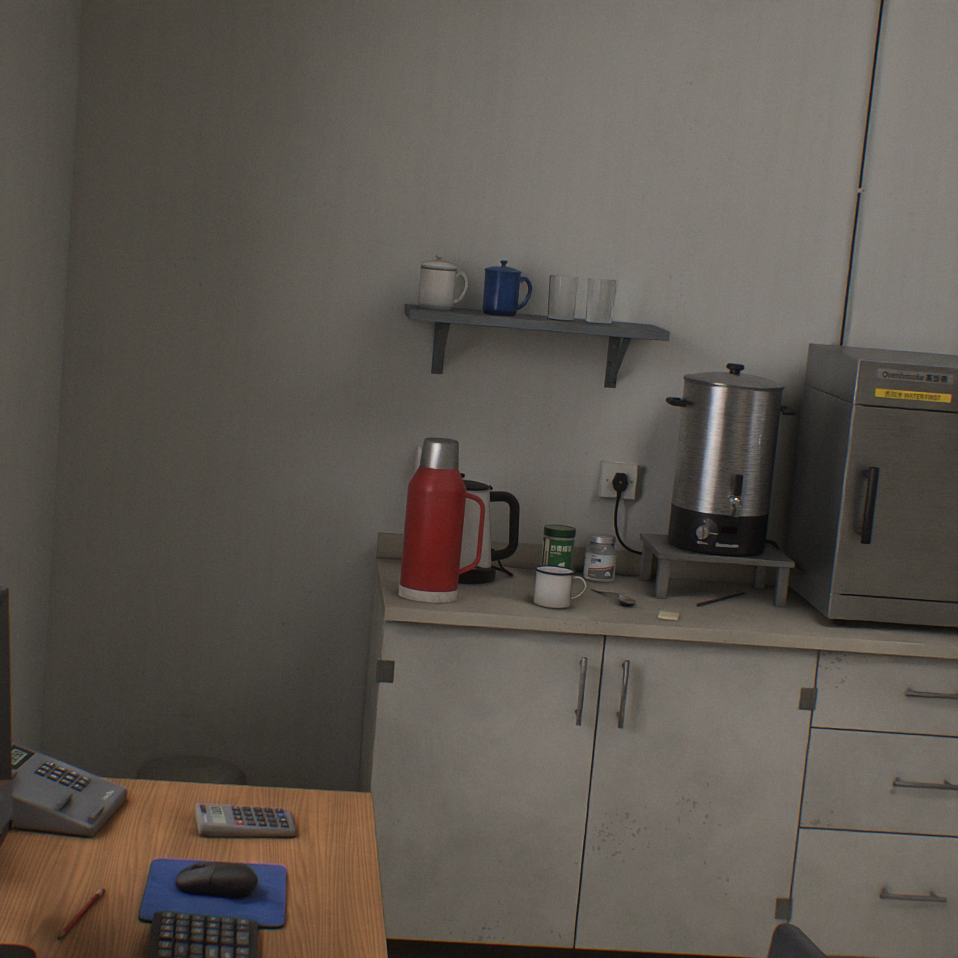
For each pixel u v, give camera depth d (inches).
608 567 176.15
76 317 174.25
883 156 178.15
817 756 165.07
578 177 176.08
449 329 177.27
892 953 168.48
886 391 162.57
